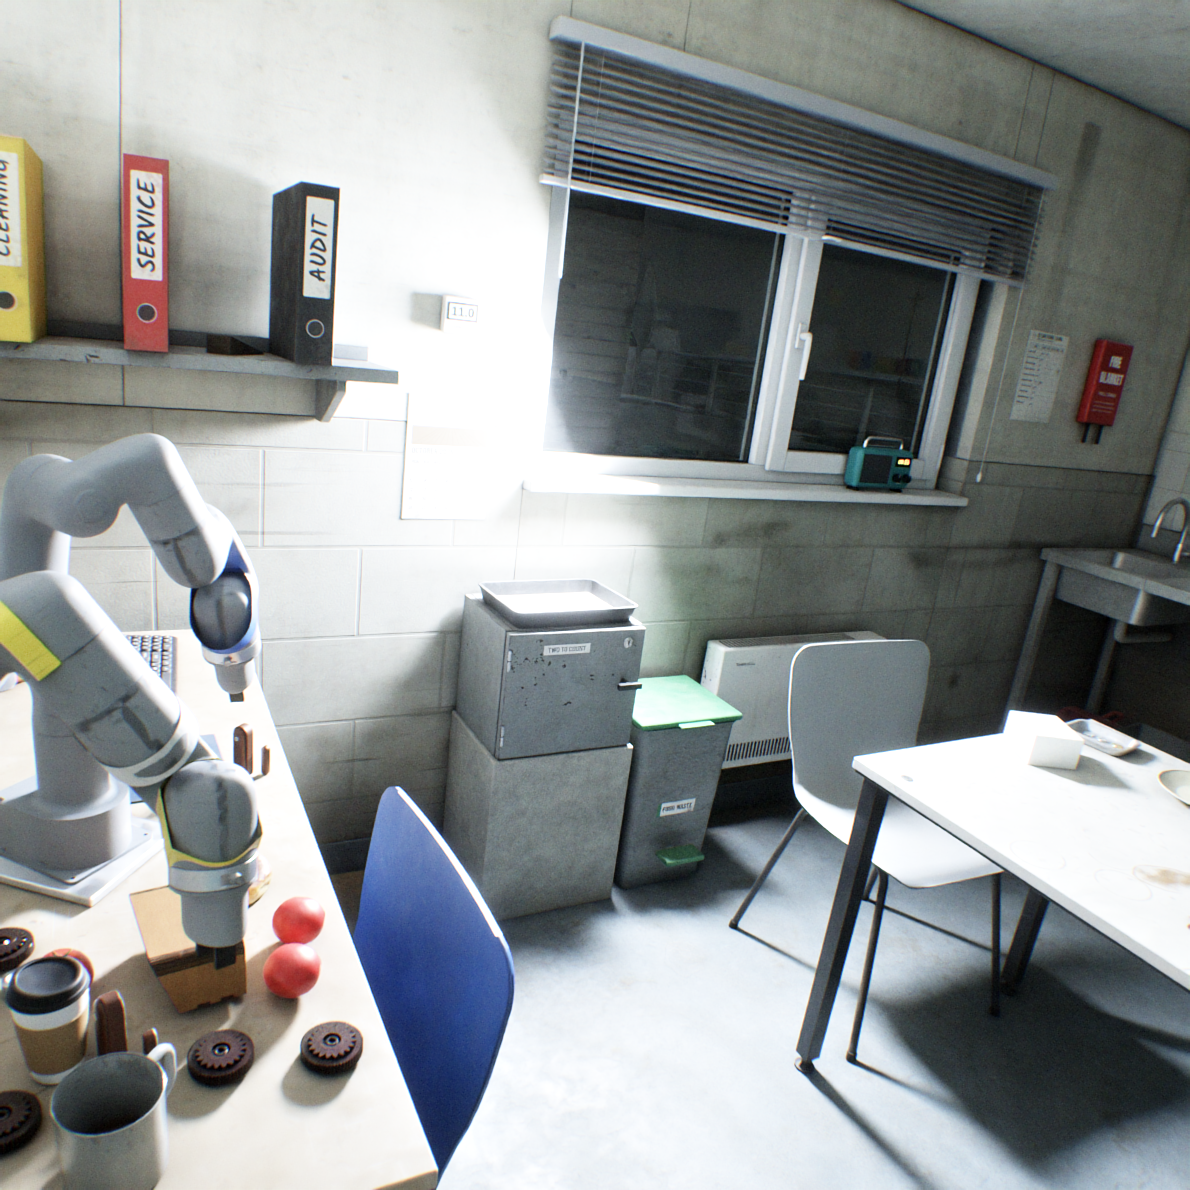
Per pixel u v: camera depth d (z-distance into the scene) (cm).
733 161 215.5
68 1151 64.4
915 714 226.5
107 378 172.5
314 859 114.7
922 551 294.2
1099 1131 176.0
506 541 224.0
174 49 159.6
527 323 208.0
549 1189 151.6
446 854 109.3
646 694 241.0
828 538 273.0
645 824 235.4
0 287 136.4
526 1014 192.0
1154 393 325.3
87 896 99.8
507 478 218.5
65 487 93.1
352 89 175.3
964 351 285.5
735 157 213.4
